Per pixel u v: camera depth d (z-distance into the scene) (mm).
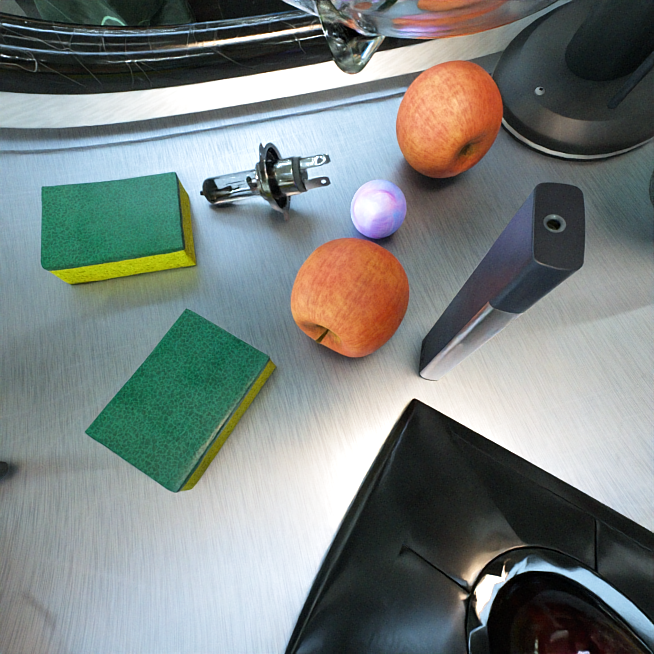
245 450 215
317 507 205
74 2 918
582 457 213
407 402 223
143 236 235
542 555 171
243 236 262
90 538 201
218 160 284
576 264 98
